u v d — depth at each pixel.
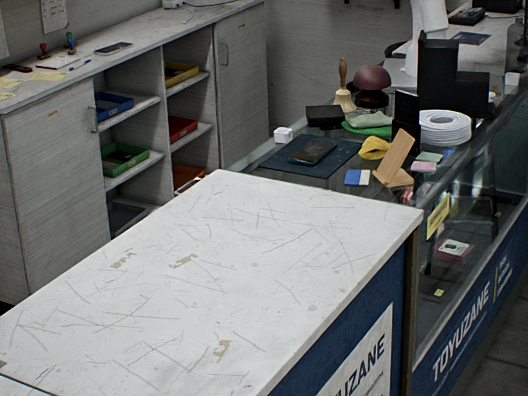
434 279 2.701
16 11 3.518
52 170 3.349
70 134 3.401
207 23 4.070
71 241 3.520
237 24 4.313
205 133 4.399
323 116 2.593
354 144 2.500
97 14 3.951
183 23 4.012
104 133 4.130
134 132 4.091
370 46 4.692
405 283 2.191
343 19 4.710
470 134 2.503
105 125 3.639
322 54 4.853
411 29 4.541
